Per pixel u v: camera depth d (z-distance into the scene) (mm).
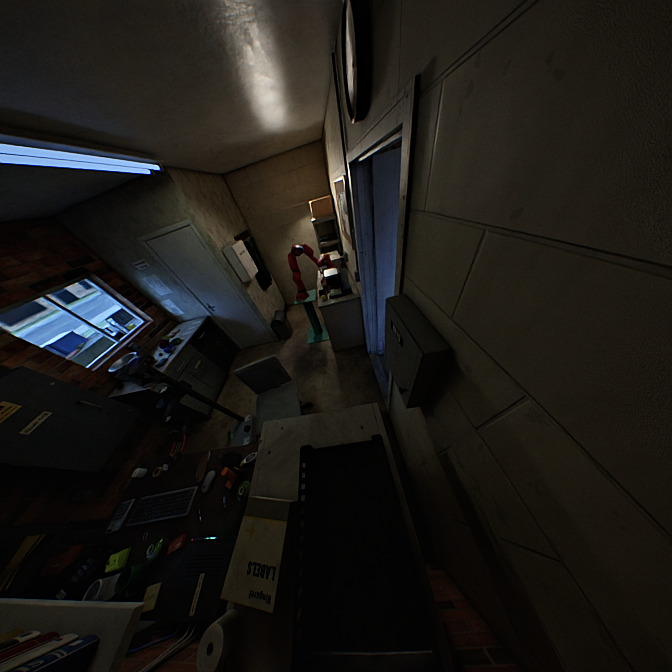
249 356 2949
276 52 676
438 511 789
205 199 1846
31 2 331
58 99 552
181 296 2281
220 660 273
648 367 136
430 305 470
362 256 1377
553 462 229
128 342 1945
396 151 922
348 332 2279
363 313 1964
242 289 2291
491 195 235
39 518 1169
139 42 479
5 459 992
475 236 277
